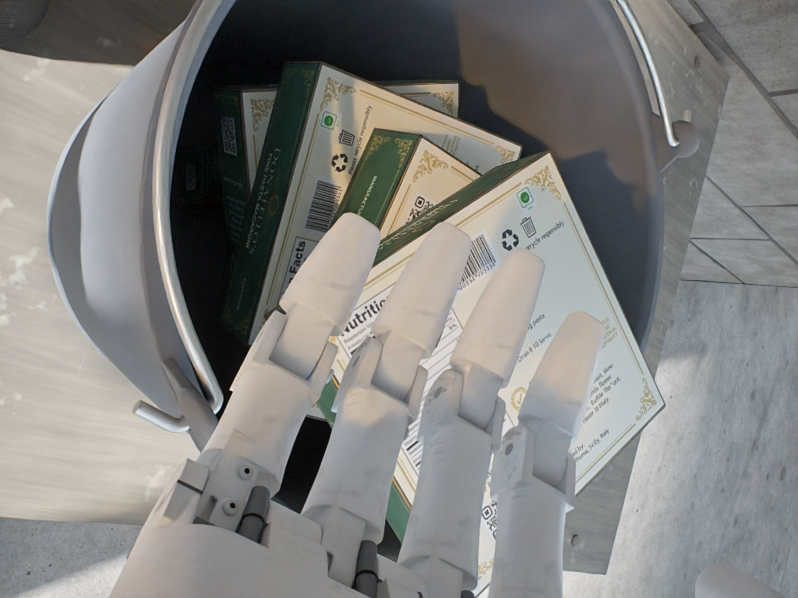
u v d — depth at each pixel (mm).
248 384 116
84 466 450
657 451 2146
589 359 154
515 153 359
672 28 852
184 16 467
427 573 112
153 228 203
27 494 429
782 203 1351
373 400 126
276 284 299
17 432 423
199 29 200
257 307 297
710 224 1573
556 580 125
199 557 81
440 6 368
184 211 470
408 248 241
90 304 329
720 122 1122
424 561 115
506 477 141
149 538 88
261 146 316
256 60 470
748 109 1059
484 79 412
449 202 276
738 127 1120
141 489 475
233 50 447
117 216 253
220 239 488
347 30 413
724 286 2339
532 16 353
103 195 275
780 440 2749
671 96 863
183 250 472
